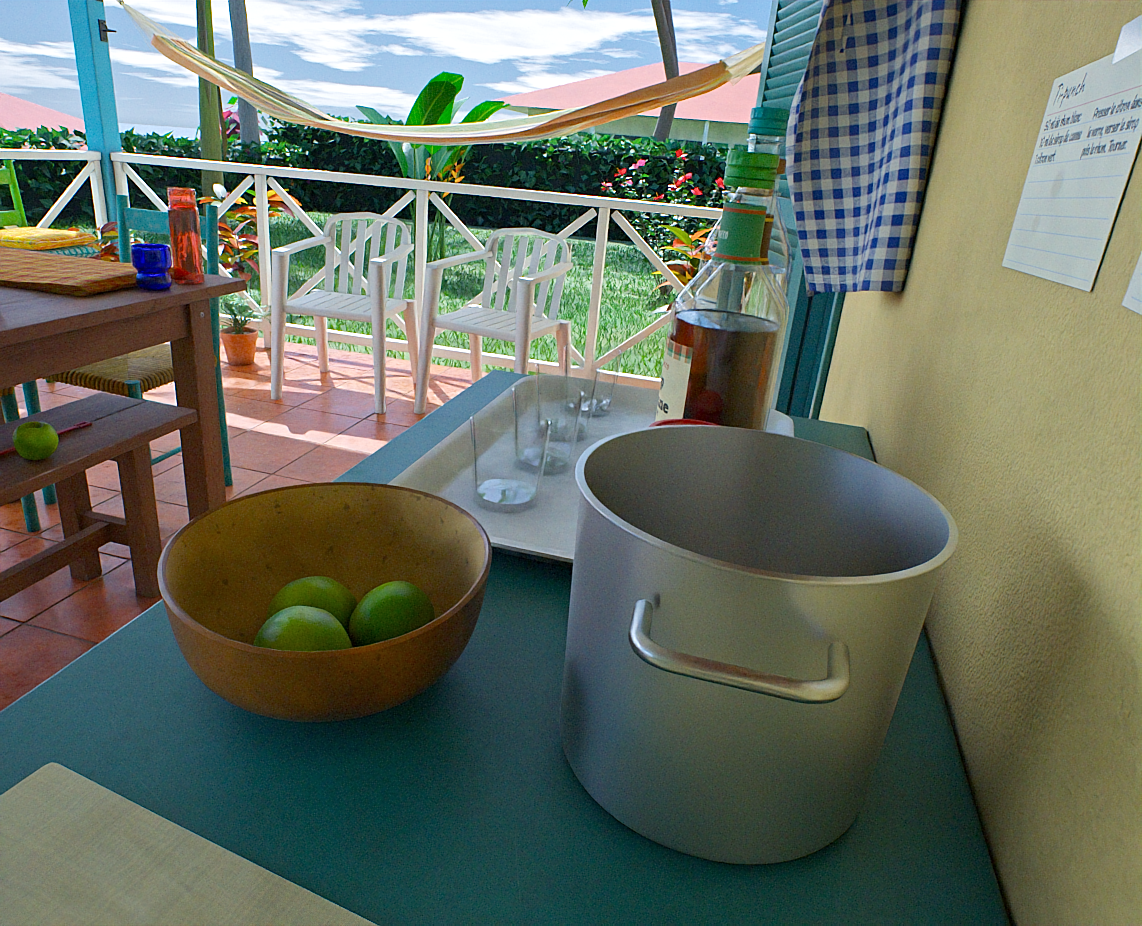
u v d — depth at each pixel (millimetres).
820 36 815
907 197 779
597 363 3748
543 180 11833
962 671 419
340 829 318
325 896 289
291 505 463
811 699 234
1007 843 325
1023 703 334
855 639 272
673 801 307
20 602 1890
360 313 3271
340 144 12520
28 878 285
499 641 448
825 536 391
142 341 1808
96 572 2021
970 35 702
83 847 299
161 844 303
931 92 755
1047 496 349
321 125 3547
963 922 300
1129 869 237
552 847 318
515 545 515
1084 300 347
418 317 3921
